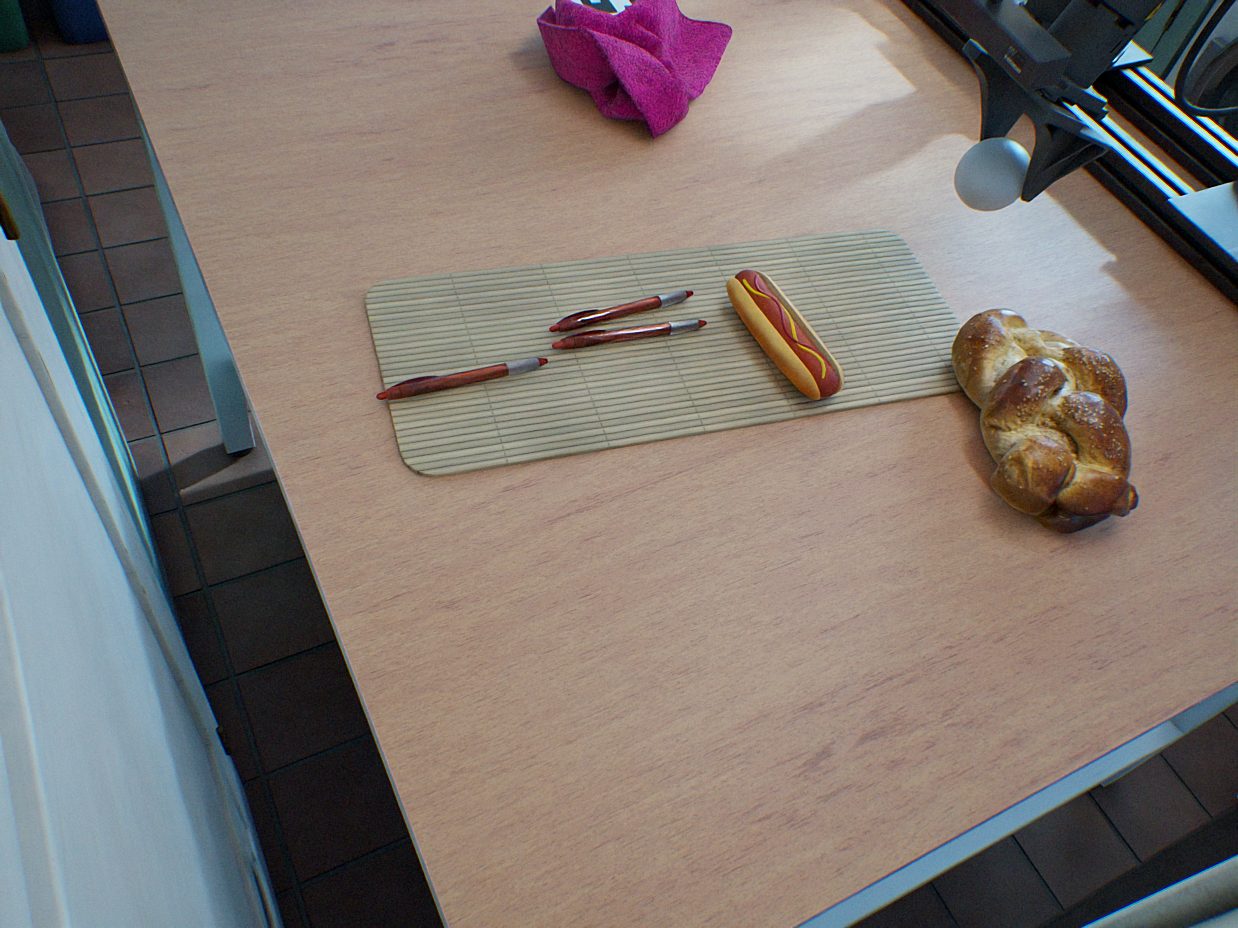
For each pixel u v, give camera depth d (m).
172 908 0.451
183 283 1.394
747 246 0.976
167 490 1.658
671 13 1.130
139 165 2.107
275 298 0.850
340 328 0.841
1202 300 1.037
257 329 0.827
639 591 0.733
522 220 0.956
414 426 0.787
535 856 0.612
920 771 0.682
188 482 1.673
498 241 0.933
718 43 1.139
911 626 0.750
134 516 1.303
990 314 0.889
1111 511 0.796
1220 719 1.698
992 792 0.681
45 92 2.199
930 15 1.282
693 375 0.863
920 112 1.170
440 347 0.839
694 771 0.659
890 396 0.883
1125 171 1.103
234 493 1.676
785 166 1.069
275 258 0.878
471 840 0.612
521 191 0.981
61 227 1.970
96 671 0.445
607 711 0.674
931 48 1.260
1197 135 1.153
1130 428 0.910
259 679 1.492
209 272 0.856
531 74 1.100
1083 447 0.811
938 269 1.004
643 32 1.070
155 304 1.890
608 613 0.718
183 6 1.077
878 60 1.225
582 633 0.706
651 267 0.937
